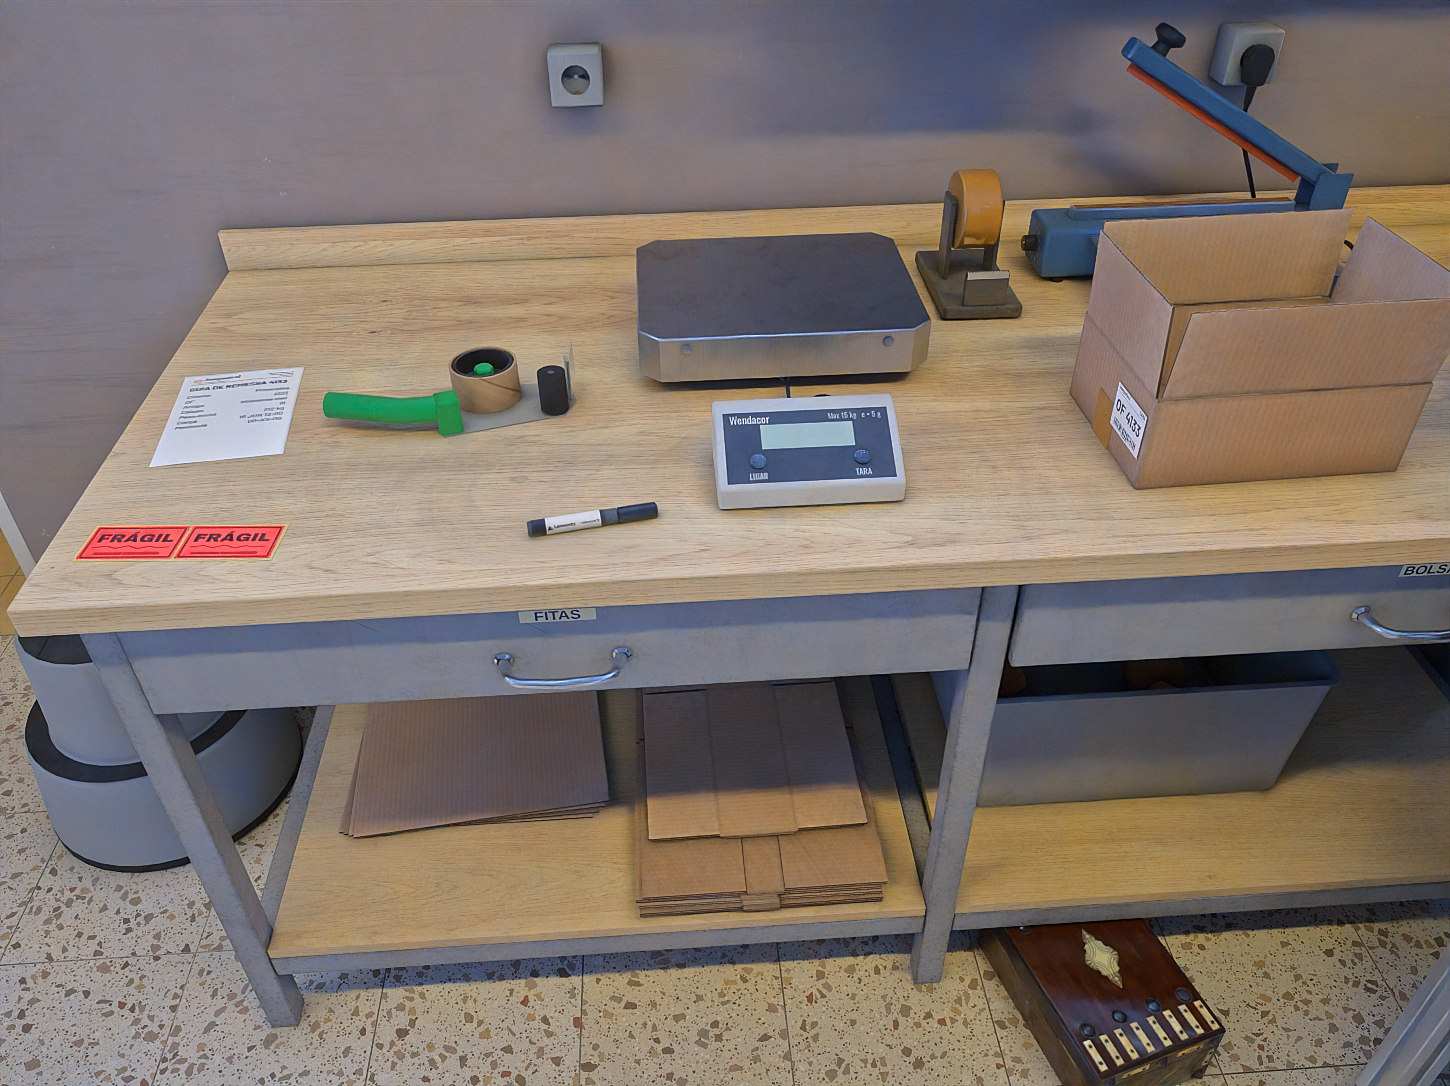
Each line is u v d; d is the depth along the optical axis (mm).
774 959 1719
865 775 1759
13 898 1822
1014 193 1727
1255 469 1219
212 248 1697
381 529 1182
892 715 1883
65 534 1182
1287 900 1614
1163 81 1491
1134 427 1206
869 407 1226
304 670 1199
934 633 1227
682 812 1639
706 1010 1655
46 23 1495
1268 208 1615
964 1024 1633
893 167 1690
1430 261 1177
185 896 1821
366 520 1195
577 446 1304
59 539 1175
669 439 1313
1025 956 1587
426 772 1756
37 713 1872
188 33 1513
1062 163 1703
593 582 1113
